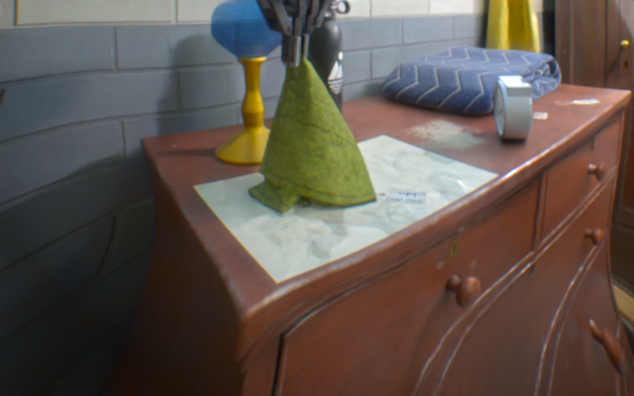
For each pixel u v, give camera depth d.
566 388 0.678
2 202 0.554
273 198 0.422
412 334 0.400
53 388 0.618
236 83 0.785
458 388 0.458
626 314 1.264
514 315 0.575
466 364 0.473
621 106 0.908
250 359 0.266
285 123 0.451
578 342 0.752
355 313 0.343
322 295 0.308
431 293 0.425
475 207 0.460
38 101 0.555
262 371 0.279
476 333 0.494
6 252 0.564
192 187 0.451
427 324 0.419
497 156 0.585
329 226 0.389
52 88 0.562
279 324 0.280
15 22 0.543
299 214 0.412
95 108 0.594
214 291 0.351
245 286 0.279
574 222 0.754
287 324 0.285
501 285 0.540
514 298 0.576
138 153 0.638
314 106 0.454
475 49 1.113
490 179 0.504
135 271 0.639
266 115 0.829
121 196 0.617
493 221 0.516
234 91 0.782
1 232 0.559
